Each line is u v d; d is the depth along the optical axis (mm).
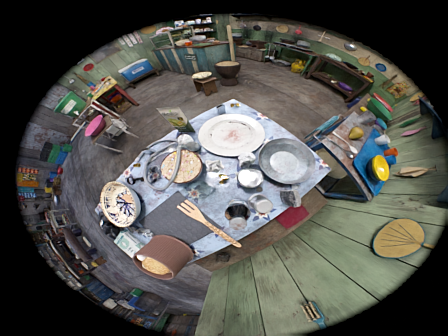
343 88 1034
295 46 606
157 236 374
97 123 719
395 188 317
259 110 1249
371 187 414
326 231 534
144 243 403
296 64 1111
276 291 286
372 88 695
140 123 1260
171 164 364
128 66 714
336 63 572
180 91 1311
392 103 602
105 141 1251
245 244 698
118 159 1213
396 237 144
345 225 460
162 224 410
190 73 1269
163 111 279
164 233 406
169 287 1002
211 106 1262
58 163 1104
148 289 968
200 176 431
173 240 364
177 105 1279
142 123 1259
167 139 432
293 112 1247
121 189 416
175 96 1300
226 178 417
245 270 591
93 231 1104
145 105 1299
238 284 454
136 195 395
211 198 423
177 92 1310
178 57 826
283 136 443
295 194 306
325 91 1311
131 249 352
